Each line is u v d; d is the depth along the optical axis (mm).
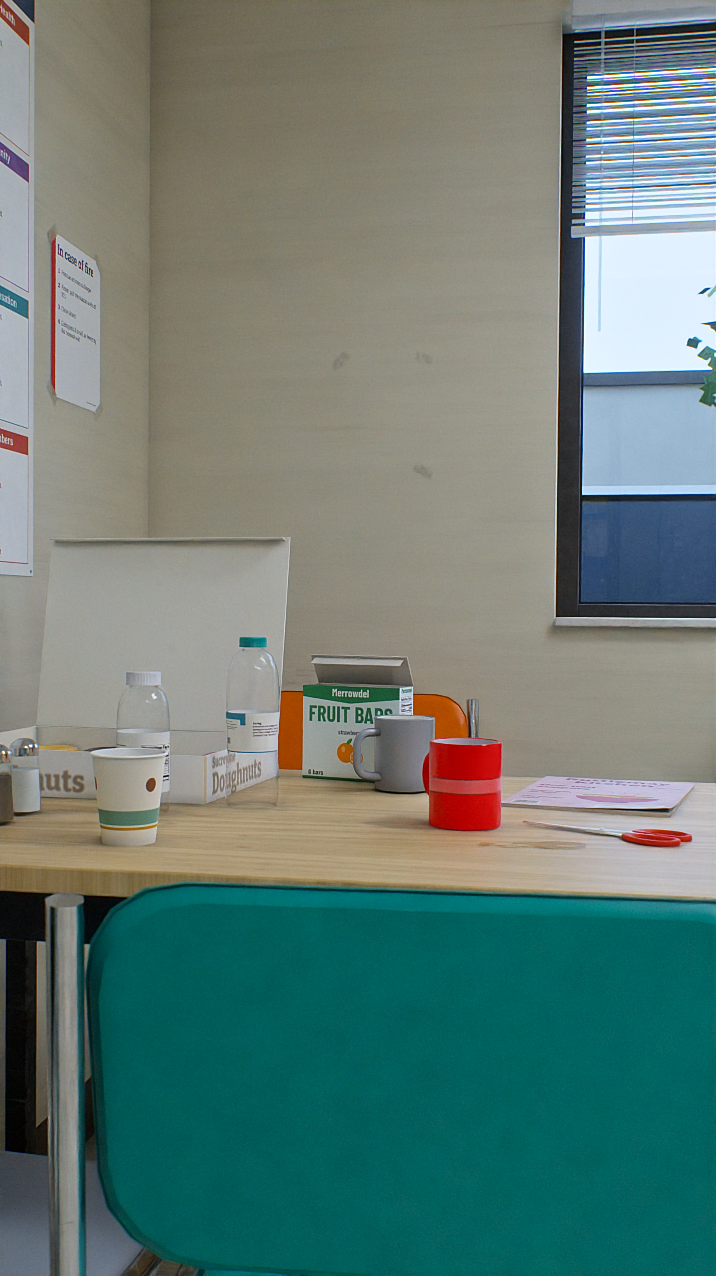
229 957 698
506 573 2530
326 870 1170
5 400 2008
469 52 2522
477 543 2539
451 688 2554
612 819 1472
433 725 1683
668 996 674
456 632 2550
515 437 2521
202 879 1153
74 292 2270
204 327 2633
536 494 2516
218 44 2615
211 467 2636
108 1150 733
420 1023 694
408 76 2545
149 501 2662
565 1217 709
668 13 2410
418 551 2561
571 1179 703
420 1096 703
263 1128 718
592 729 2505
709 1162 692
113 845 1283
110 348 2445
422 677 2565
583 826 1422
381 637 2578
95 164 2361
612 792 1657
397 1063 700
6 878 1188
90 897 1211
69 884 1177
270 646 1858
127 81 2516
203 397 2636
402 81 2548
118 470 2494
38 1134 2159
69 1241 725
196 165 2629
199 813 1490
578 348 2594
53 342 2185
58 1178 717
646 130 2430
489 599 2537
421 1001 691
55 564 1965
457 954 683
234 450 2626
